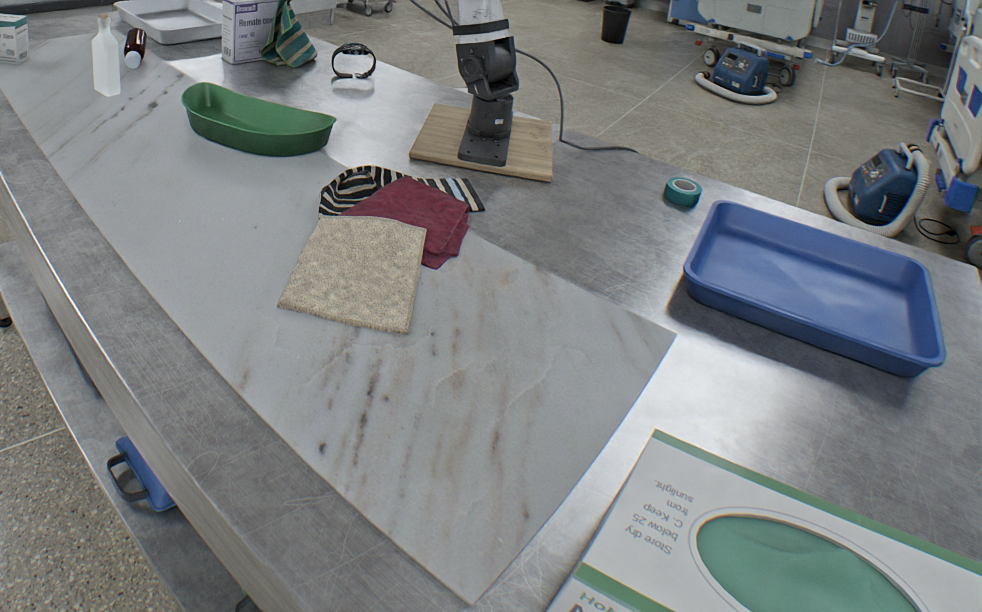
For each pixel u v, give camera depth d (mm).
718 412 346
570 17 5732
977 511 187
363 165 795
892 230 1680
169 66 1143
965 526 181
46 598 703
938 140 1855
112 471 807
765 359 391
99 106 926
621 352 429
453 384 410
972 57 1698
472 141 837
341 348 452
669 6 5641
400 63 4062
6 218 831
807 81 3813
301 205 681
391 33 4828
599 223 645
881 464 252
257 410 381
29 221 599
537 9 6033
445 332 471
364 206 638
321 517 295
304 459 339
